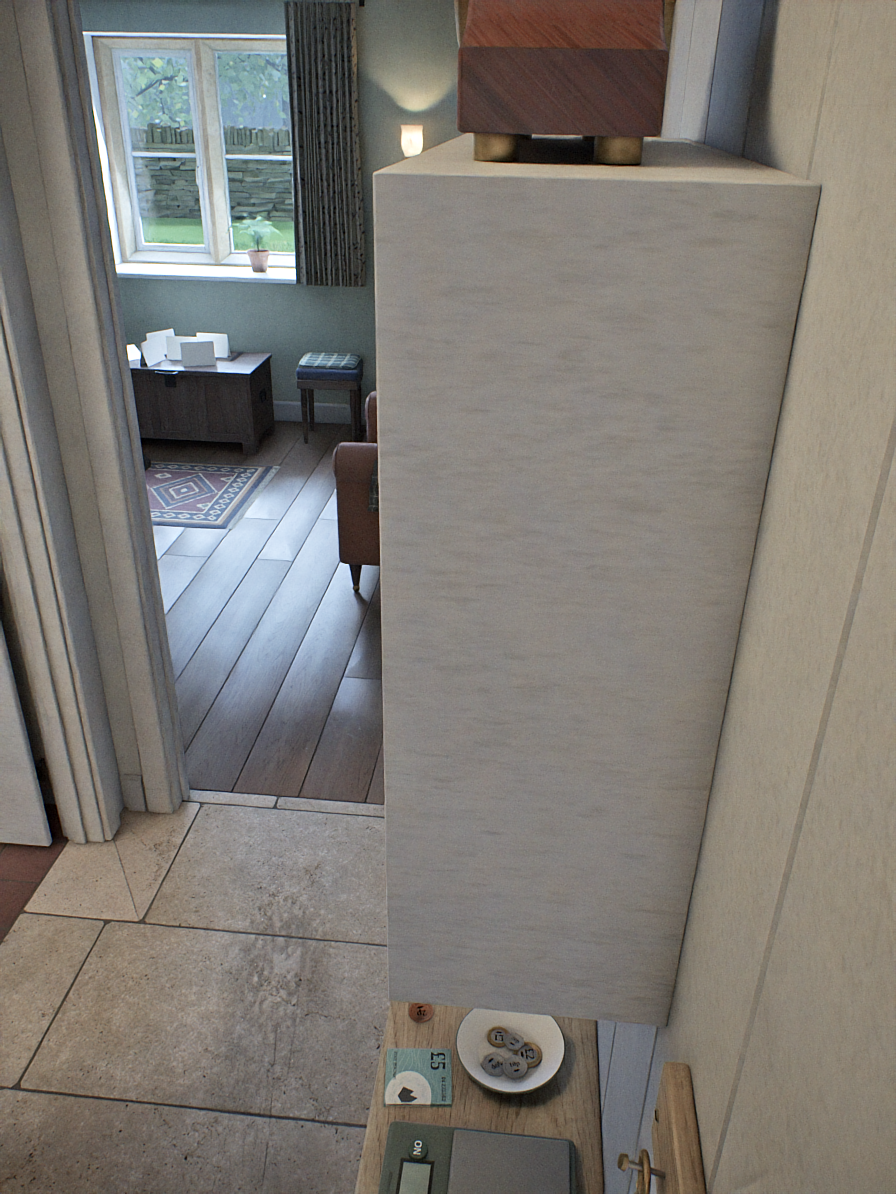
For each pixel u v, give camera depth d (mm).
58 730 2411
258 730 3061
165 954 2265
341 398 5823
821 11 377
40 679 2342
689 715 476
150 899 2418
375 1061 2026
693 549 434
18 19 1802
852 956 279
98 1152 1842
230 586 3940
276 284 5543
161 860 2540
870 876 269
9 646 2504
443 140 5104
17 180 1955
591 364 400
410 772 510
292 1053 2039
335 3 4770
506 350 401
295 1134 1881
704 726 478
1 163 1916
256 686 3286
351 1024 2105
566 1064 960
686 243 374
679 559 437
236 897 2429
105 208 2024
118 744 2622
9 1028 2081
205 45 5301
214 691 3254
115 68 5449
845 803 293
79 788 2511
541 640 464
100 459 2208
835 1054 288
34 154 1928
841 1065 282
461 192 374
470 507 435
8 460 2087
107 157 5591
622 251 378
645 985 567
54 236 1983
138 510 2319
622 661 465
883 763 264
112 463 2210
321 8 4783
